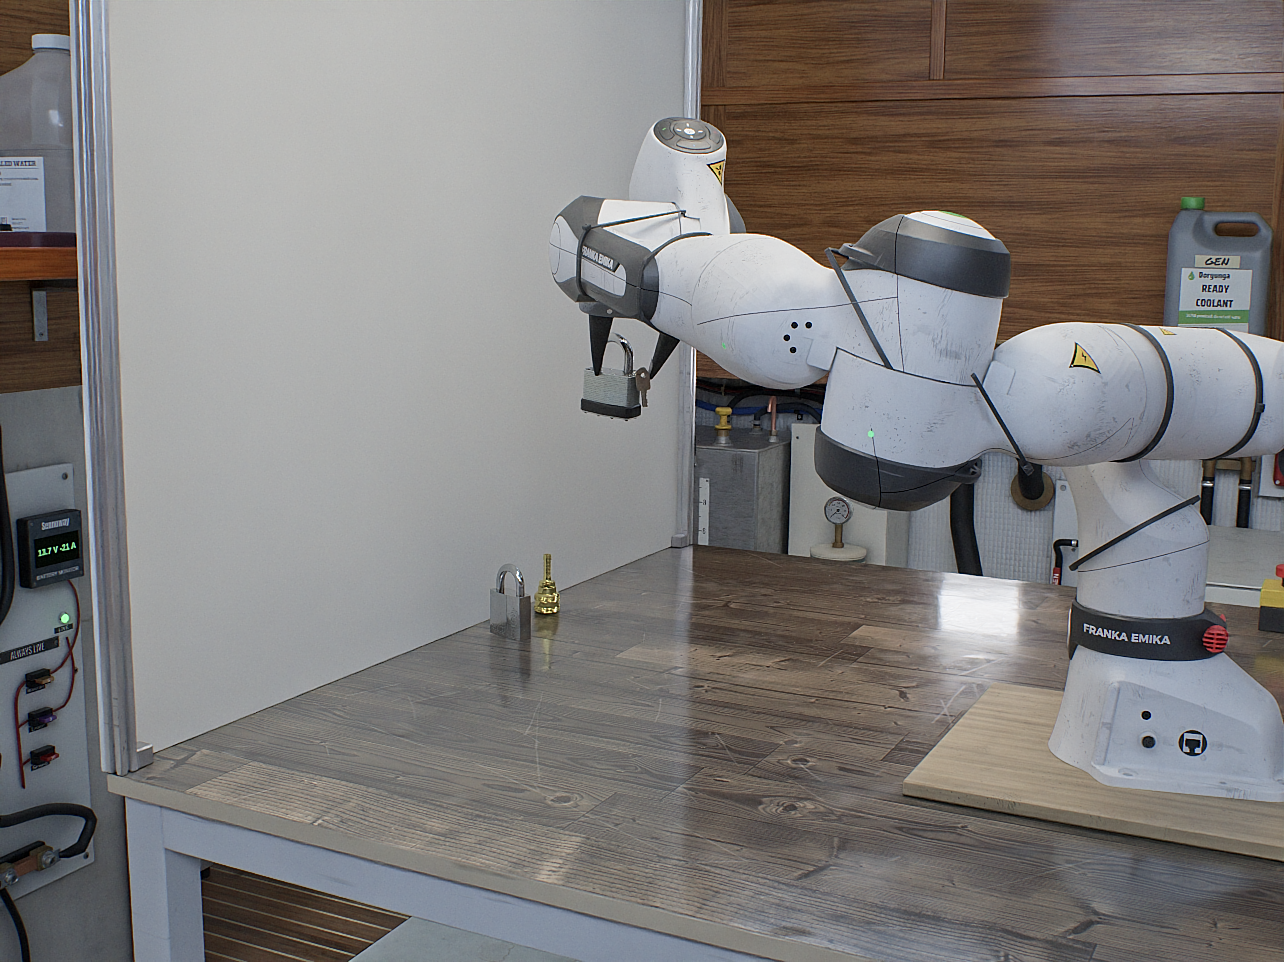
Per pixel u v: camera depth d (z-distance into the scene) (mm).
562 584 1971
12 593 1714
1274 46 2730
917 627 1801
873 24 3054
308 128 1432
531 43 1786
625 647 1693
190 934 1294
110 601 1230
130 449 1258
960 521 2999
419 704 1470
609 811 1197
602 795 1232
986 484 3085
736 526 2959
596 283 1271
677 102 2163
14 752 1755
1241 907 1027
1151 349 1111
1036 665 1639
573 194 1910
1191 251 2707
